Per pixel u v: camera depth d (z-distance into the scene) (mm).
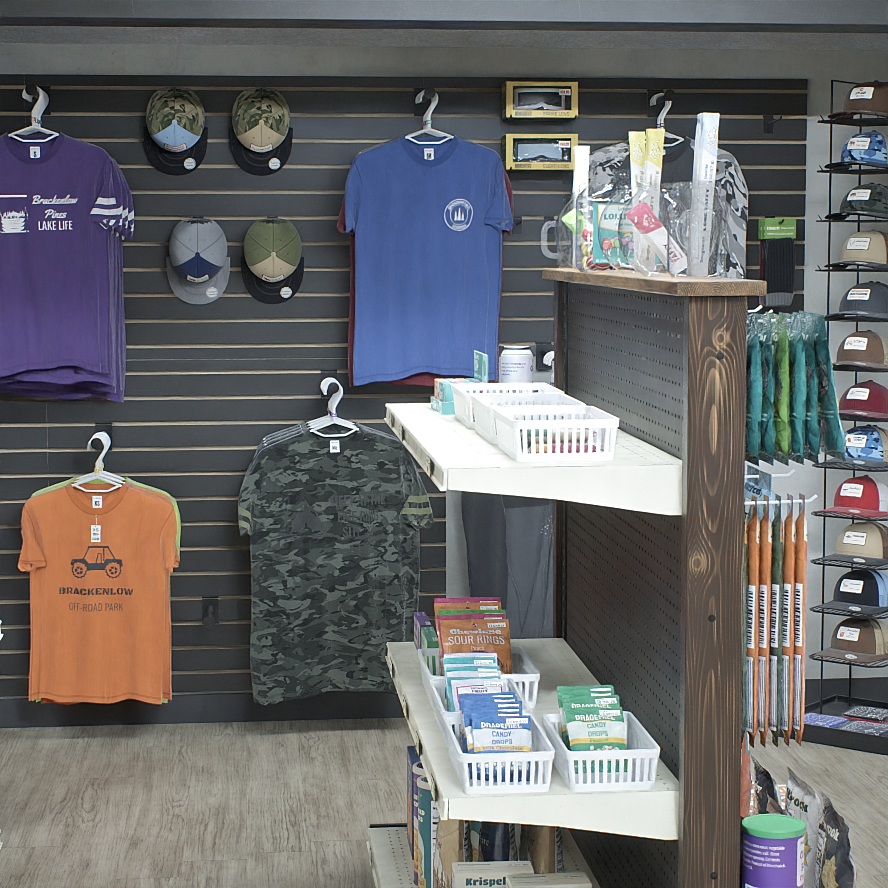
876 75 6135
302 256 5995
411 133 5819
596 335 3867
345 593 5828
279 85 5937
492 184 5819
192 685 6093
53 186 5618
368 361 5833
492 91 6015
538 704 3672
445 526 6122
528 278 6070
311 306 6013
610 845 3788
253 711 6133
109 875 4654
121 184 5748
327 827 5031
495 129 6015
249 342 6005
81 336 5680
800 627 3144
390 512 5816
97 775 5524
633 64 6056
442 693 3585
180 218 5959
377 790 5368
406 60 5986
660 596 3300
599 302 3830
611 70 6051
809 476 6242
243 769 5584
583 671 3950
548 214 6057
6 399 5961
